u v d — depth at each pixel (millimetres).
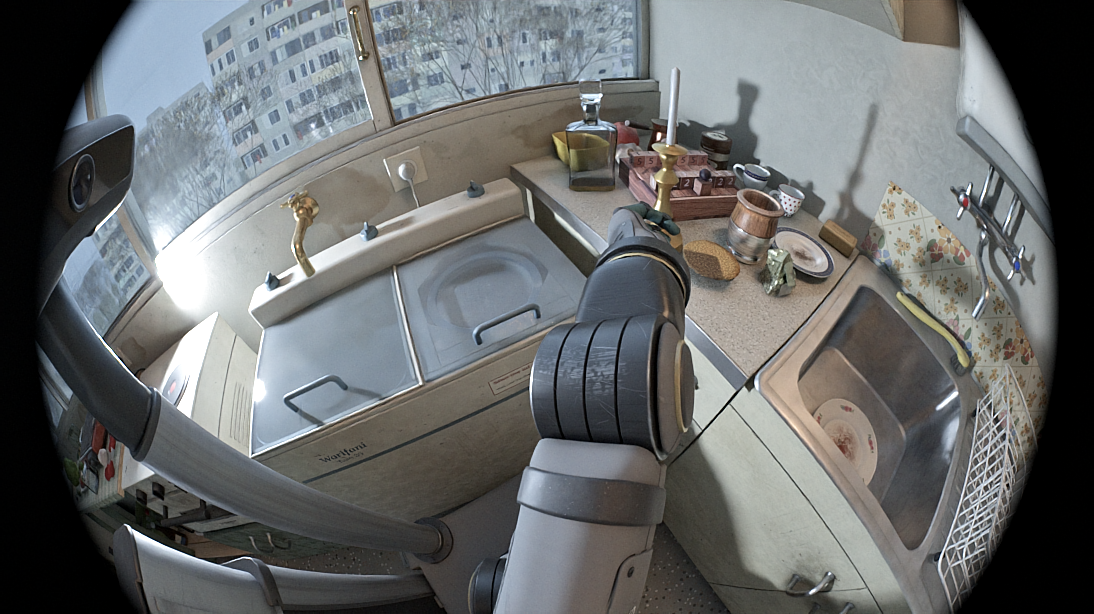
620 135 698
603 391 111
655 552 794
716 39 523
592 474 98
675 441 113
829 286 390
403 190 659
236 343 554
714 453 447
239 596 77
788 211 515
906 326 317
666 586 702
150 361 406
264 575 119
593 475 97
